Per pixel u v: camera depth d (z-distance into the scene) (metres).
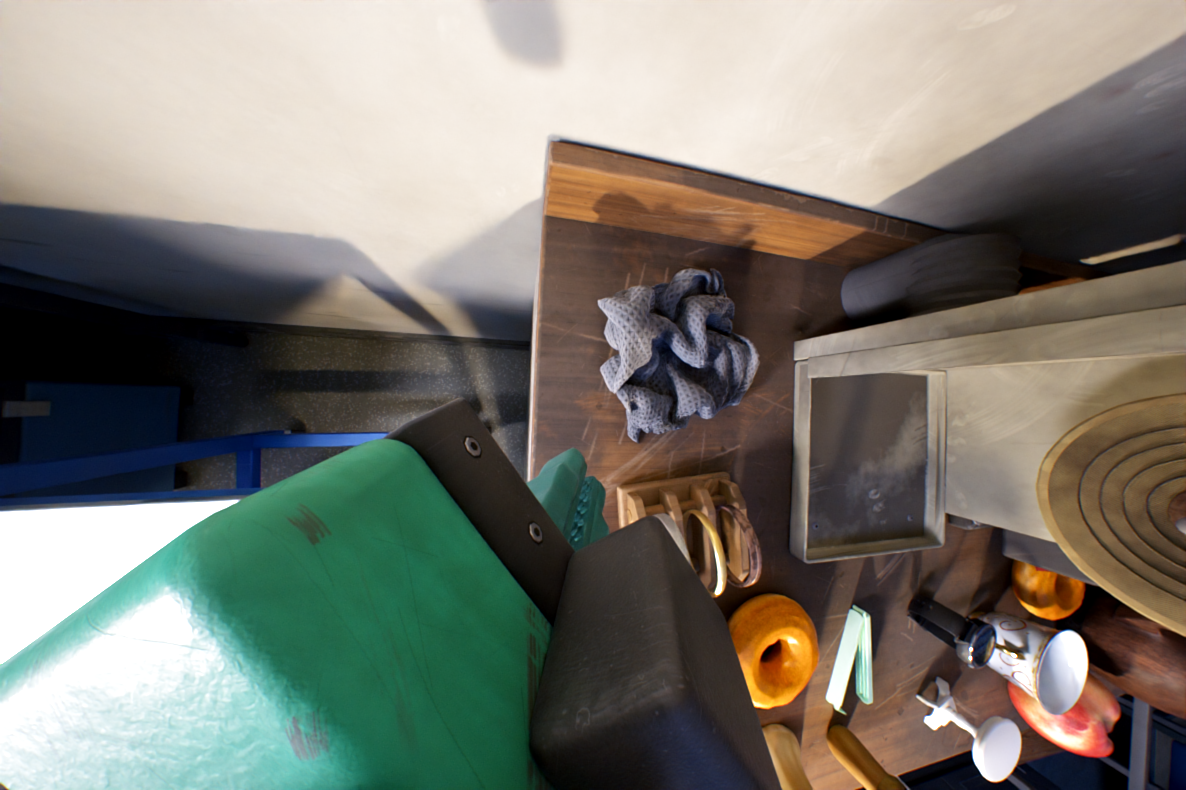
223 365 0.954
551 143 0.222
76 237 0.393
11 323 0.736
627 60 0.171
